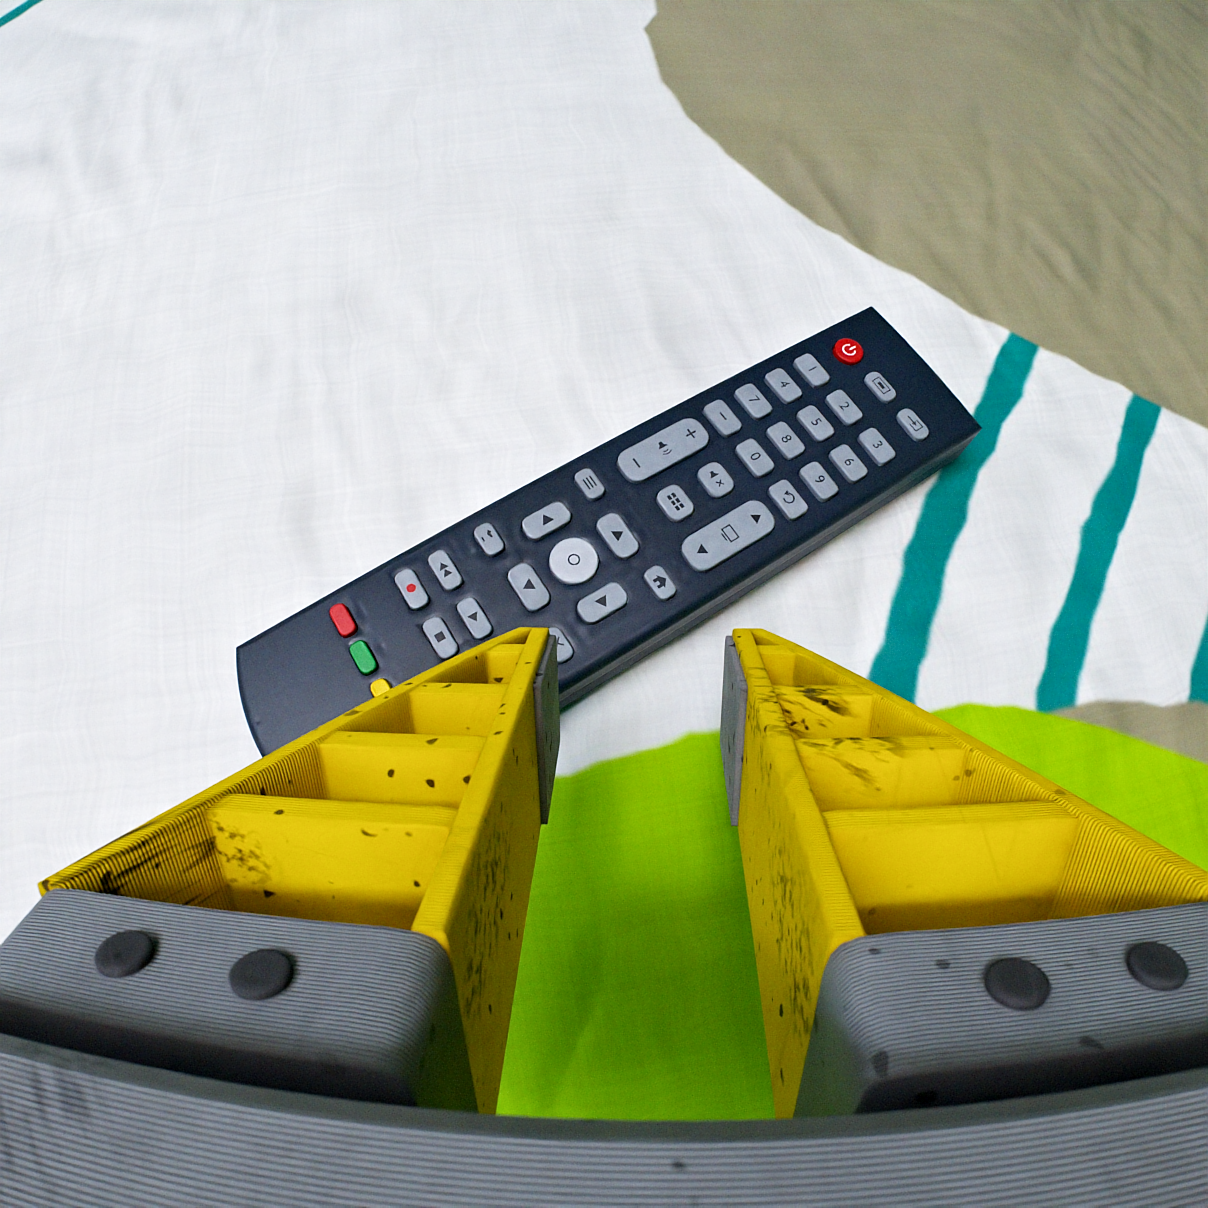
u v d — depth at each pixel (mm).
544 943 183
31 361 236
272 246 257
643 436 206
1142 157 307
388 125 282
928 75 314
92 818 186
